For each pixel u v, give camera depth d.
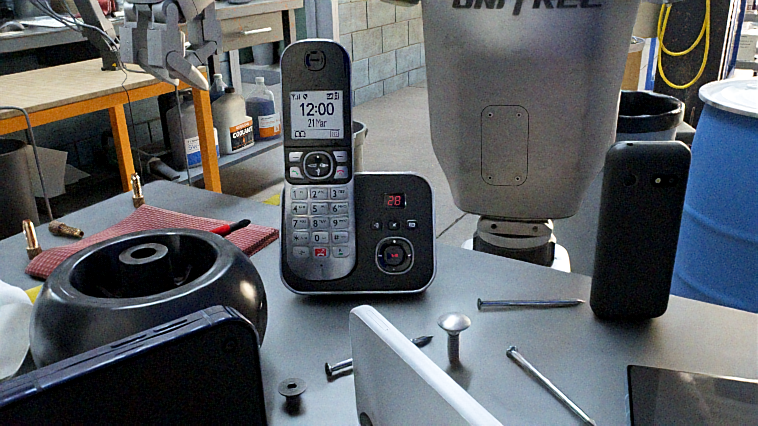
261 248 0.545
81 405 0.194
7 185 2.104
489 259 0.518
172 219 0.590
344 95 0.440
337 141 0.444
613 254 0.411
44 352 0.321
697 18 3.233
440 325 0.383
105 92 1.735
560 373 0.381
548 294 0.465
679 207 0.398
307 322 0.439
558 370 0.384
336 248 0.452
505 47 0.613
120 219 0.614
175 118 2.742
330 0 4.294
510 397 0.362
